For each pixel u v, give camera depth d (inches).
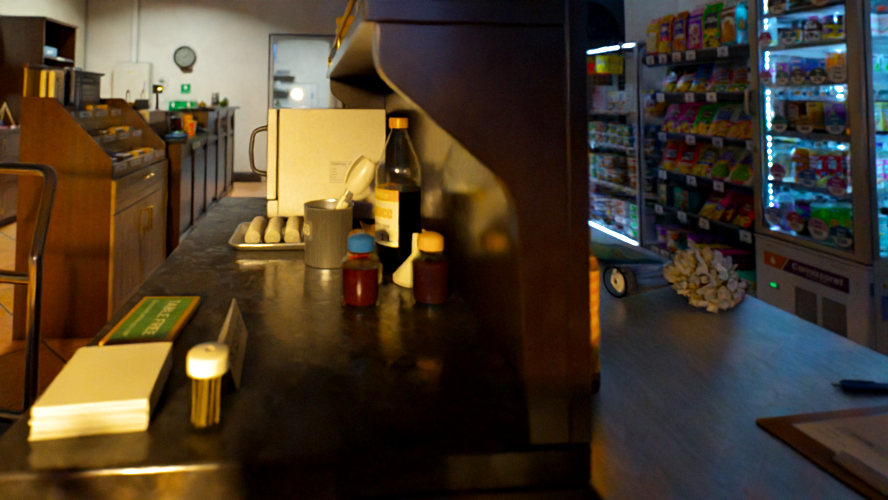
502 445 16.41
